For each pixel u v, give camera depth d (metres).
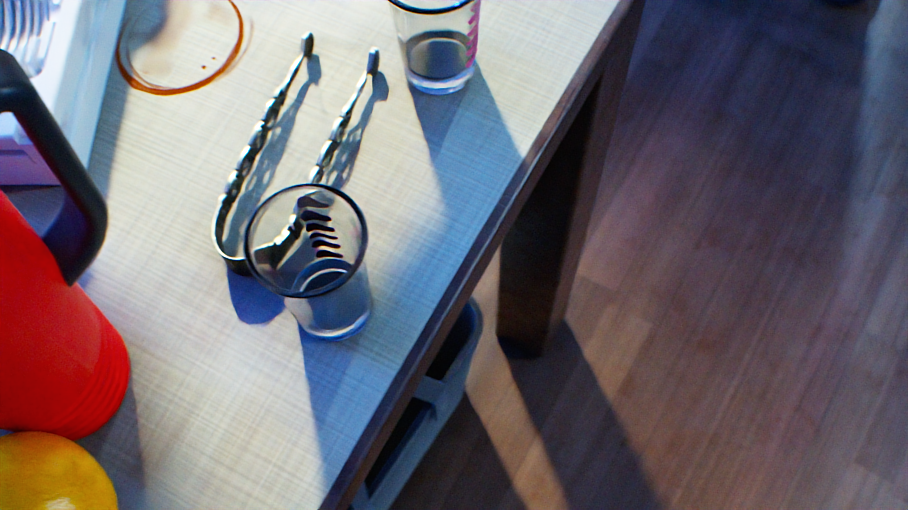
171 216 0.435
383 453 1.162
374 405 0.415
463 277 0.422
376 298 0.422
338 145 0.430
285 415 0.417
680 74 1.219
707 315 1.167
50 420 0.374
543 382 1.168
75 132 0.421
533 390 1.168
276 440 0.416
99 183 0.441
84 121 0.429
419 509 1.156
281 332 0.423
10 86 0.239
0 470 0.349
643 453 1.148
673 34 1.229
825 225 1.175
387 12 0.444
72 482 0.359
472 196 0.426
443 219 0.426
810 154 1.190
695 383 1.156
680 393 1.155
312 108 0.439
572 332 1.175
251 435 0.417
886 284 1.158
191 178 0.437
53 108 0.394
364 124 0.435
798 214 1.179
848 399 1.140
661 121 1.210
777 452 1.137
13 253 0.284
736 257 1.176
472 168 0.429
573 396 1.163
